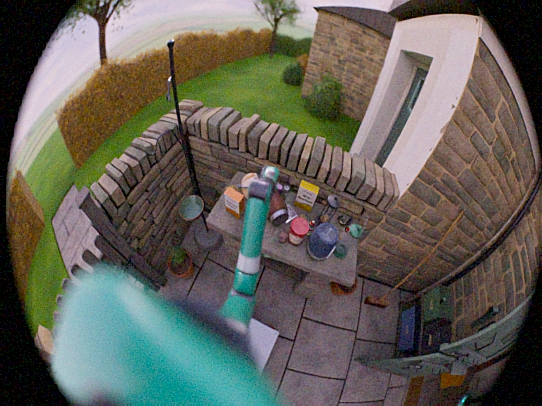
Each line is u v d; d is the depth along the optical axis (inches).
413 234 42.71
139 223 39.61
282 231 41.52
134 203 37.16
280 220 40.18
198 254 65.26
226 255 67.27
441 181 28.43
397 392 36.15
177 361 2.16
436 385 30.66
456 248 37.29
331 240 35.81
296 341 52.24
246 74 201.46
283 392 40.55
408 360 24.66
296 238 37.46
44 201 44.85
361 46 107.91
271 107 142.53
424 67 36.77
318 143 43.59
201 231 67.24
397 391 36.48
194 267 61.99
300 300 61.28
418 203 35.51
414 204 36.31
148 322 2.47
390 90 59.61
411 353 45.55
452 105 17.87
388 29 81.36
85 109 61.75
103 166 79.85
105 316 2.04
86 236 53.50
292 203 46.73
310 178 45.89
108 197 26.69
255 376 2.86
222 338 4.96
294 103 155.79
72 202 59.89
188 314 5.18
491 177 17.35
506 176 12.24
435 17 13.70
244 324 11.88
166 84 146.39
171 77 22.98
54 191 54.99
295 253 38.78
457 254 38.55
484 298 20.41
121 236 30.86
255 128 45.05
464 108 15.33
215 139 47.54
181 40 135.65
